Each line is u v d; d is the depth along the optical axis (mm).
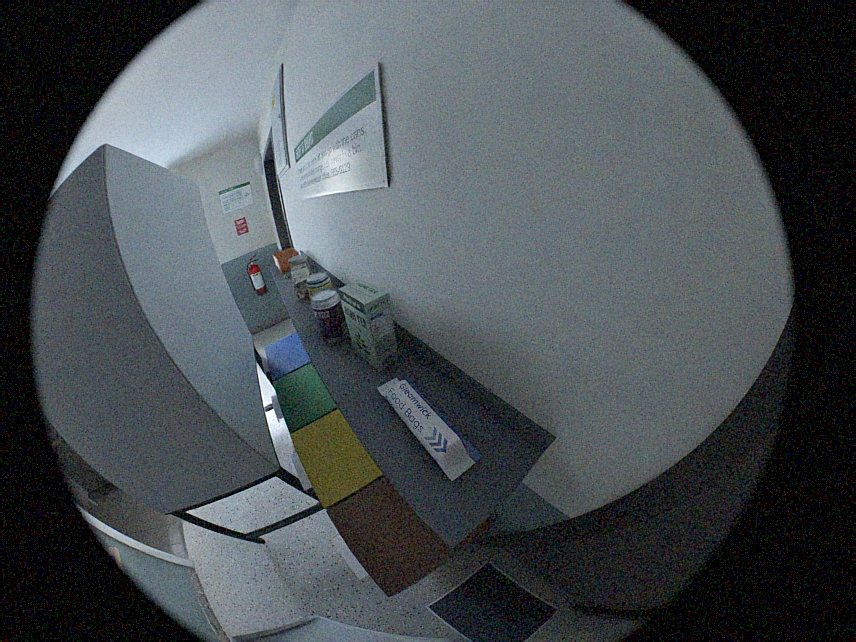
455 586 632
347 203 447
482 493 227
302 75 355
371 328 364
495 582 612
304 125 473
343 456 703
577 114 92
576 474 223
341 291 383
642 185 83
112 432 160
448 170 219
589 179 116
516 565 657
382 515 527
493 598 521
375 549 431
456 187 223
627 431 150
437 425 268
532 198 164
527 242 188
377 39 156
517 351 252
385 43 155
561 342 198
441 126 192
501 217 199
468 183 208
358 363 444
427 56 140
